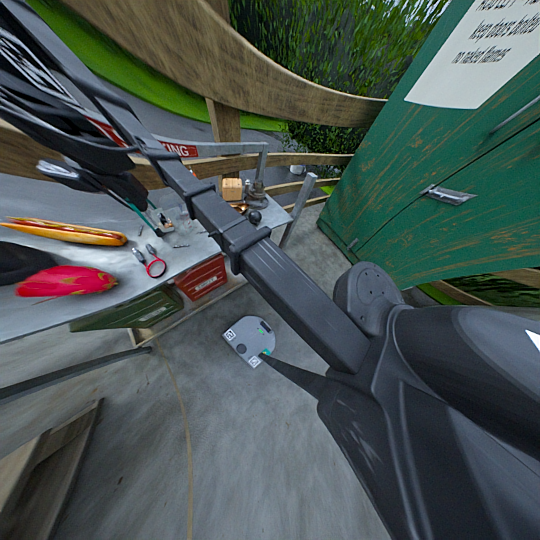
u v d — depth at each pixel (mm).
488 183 794
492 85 747
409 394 101
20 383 525
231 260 168
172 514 713
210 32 438
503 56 735
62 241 454
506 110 744
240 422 830
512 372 87
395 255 1190
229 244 168
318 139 2371
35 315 367
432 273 1039
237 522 734
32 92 266
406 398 101
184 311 997
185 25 418
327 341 133
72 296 389
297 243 1702
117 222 525
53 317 367
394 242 1147
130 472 727
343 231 1590
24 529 684
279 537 752
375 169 1006
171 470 736
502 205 802
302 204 673
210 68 456
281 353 1120
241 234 171
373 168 1012
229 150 552
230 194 679
